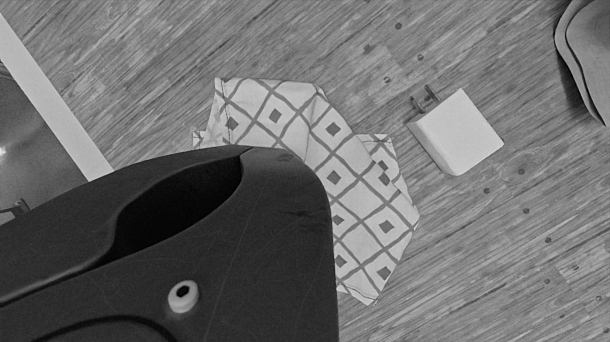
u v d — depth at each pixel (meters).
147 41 0.182
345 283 0.184
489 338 0.180
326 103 0.165
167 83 0.184
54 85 0.193
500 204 0.169
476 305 0.178
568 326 0.173
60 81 0.193
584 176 0.162
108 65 0.187
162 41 0.181
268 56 0.175
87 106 0.192
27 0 0.188
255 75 0.177
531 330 0.176
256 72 0.177
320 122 0.167
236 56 0.177
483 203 0.170
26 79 0.199
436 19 0.161
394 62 0.167
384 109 0.170
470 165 0.148
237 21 0.174
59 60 0.191
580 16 0.147
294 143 0.154
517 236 0.170
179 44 0.180
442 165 0.161
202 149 0.090
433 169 0.171
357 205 0.165
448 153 0.148
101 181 0.054
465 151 0.147
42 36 0.190
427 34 0.163
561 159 0.163
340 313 0.189
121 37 0.184
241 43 0.176
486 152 0.146
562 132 0.161
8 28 0.196
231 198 0.051
